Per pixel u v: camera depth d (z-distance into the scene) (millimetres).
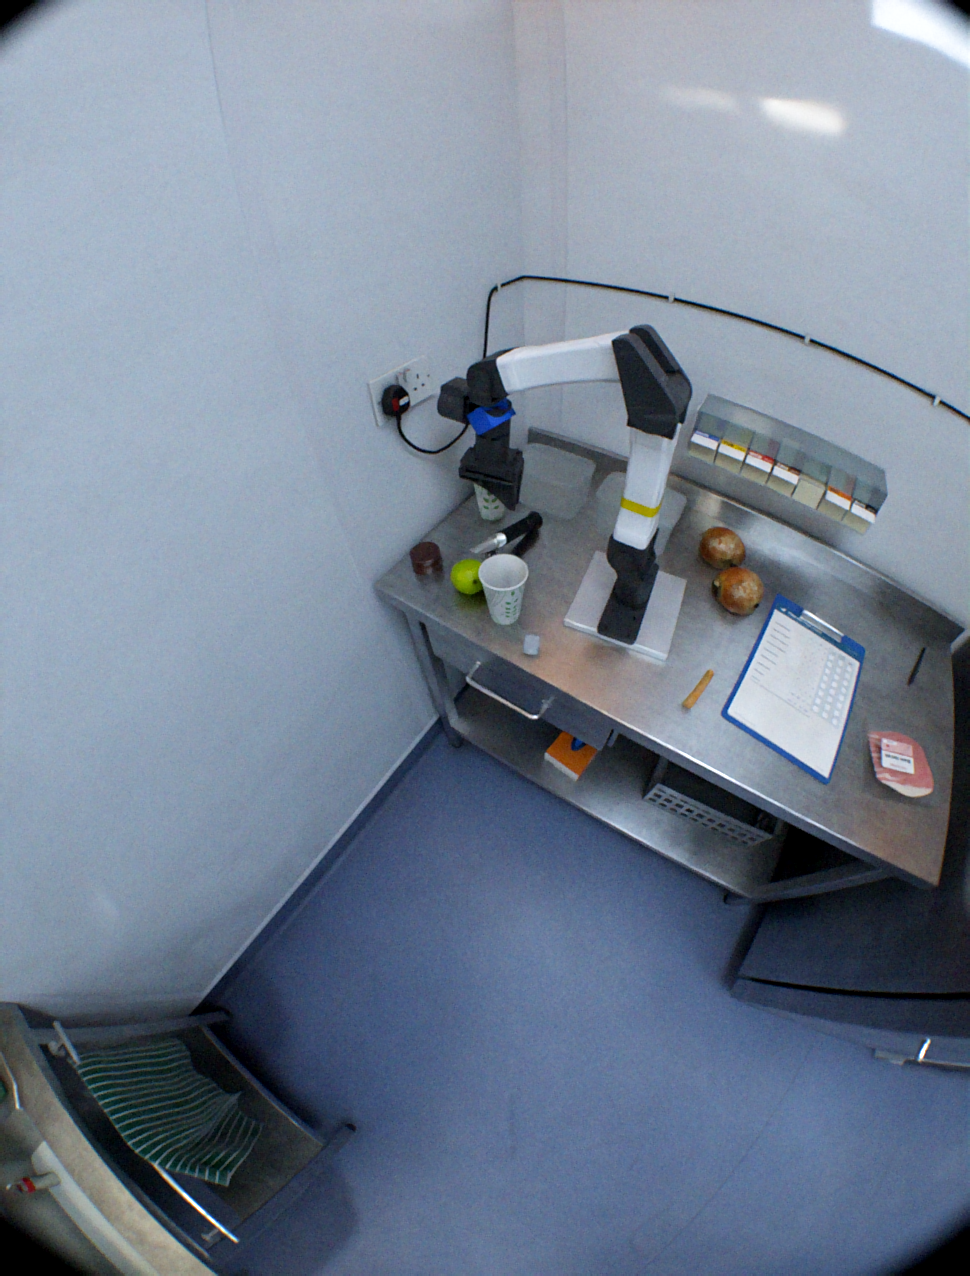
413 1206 551
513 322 862
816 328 543
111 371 318
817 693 650
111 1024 563
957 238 254
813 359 587
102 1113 300
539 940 1143
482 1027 978
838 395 600
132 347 324
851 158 281
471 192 560
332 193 394
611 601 766
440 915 1204
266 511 602
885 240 349
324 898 1233
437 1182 622
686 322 692
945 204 228
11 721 340
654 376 431
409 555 900
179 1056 530
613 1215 497
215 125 222
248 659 692
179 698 590
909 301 393
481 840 1351
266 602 679
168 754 602
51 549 341
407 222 513
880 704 624
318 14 167
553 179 590
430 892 1251
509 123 501
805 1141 531
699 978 1009
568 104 445
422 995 1045
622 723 659
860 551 768
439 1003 1029
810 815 532
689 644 735
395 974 1086
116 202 207
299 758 931
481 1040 951
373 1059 905
